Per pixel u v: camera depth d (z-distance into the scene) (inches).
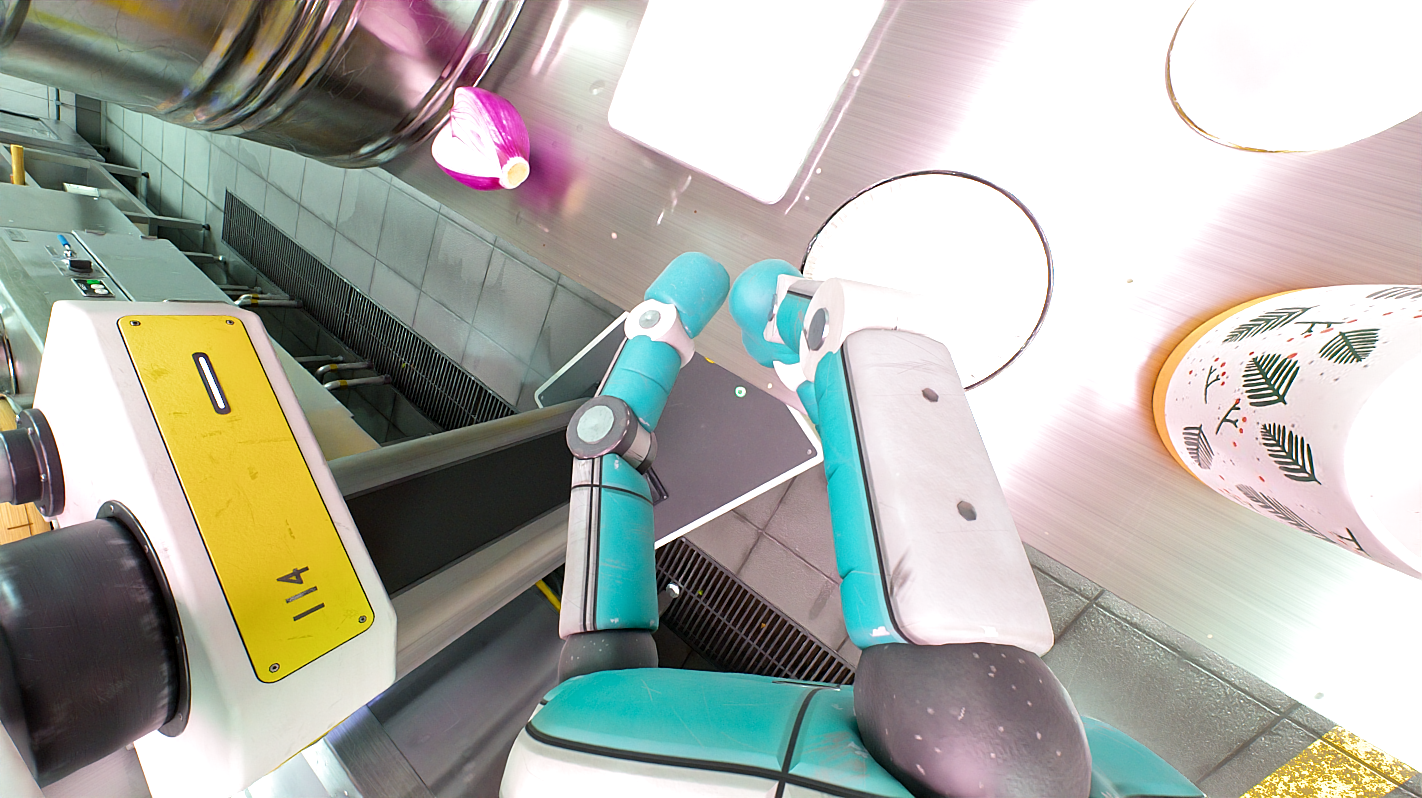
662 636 53.57
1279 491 5.96
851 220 6.07
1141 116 8.05
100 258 61.25
